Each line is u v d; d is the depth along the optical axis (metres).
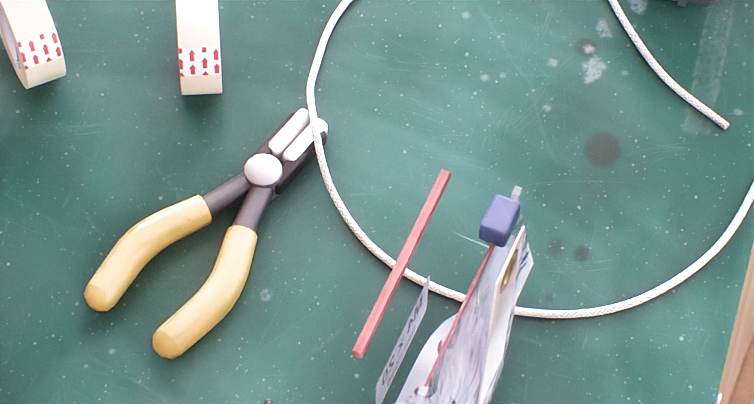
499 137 1.071
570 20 1.107
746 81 1.091
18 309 1.017
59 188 1.050
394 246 1.039
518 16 1.108
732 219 1.051
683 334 1.019
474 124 1.074
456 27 1.103
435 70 1.090
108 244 1.035
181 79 1.045
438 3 1.110
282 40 1.097
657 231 1.046
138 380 1.000
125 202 1.047
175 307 1.019
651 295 1.025
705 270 1.036
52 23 1.039
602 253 1.039
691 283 1.032
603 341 1.016
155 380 1.000
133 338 1.011
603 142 1.071
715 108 1.082
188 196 1.050
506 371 1.007
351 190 1.054
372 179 1.057
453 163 1.063
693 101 1.080
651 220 1.049
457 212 1.049
